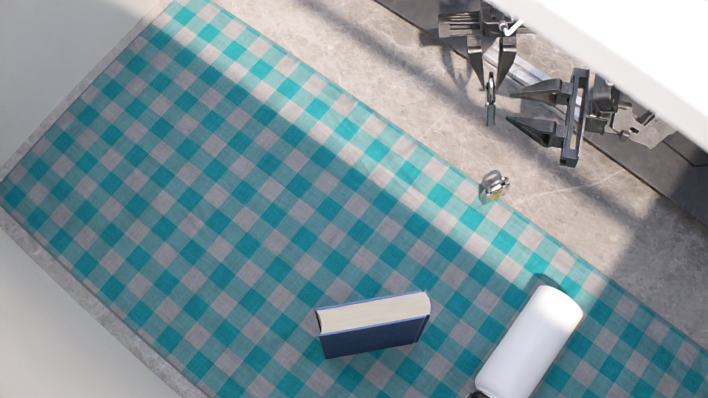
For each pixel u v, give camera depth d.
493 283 1.241
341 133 1.341
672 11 0.187
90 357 0.798
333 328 0.986
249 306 1.233
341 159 1.323
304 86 1.375
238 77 1.384
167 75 1.389
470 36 0.995
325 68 1.389
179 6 1.444
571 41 0.194
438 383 1.185
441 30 0.995
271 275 1.251
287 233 1.276
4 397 0.390
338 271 1.252
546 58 1.394
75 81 1.375
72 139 1.345
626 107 0.995
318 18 1.429
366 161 1.321
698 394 1.166
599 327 1.211
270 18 1.431
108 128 1.352
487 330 1.214
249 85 1.378
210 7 1.442
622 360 1.191
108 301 1.237
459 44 1.352
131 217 1.290
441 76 1.381
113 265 1.259
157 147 1.336
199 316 1.227
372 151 1.328
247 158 1.326
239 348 1.208
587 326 1.213
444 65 1.389
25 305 0.749
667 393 1.169
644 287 1.235
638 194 1.295
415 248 1.264
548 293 1.152
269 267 1.256
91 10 1.283
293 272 1.252
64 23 1.241
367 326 0.984
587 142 1.331
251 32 1.419
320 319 1.024
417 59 1.394
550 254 1.257
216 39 1.415
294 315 1.227
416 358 1.200
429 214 1.285
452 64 1.390
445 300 1.232
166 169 1.321
